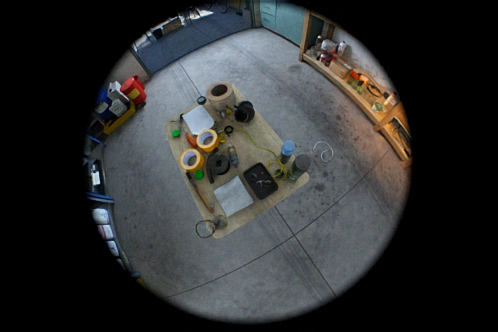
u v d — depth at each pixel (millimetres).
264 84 1808
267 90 1769
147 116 1870
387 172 1285
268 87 1785
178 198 1443
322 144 1472
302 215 1277
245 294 1082
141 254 1269
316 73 1812
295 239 1214
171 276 1179
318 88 1718
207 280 1153
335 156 1416
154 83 2115
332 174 1363
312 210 1280
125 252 1281
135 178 1572
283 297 1037
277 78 1827
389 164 1309
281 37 2194
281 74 1848
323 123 1549
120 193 1530
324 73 1687
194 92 1895
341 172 1358
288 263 1148
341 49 1607
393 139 1246
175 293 1111
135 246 1302
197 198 719
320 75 1794
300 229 1238
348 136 1470
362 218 1185
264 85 1802
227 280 1143
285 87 1762
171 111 1832
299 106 1648
